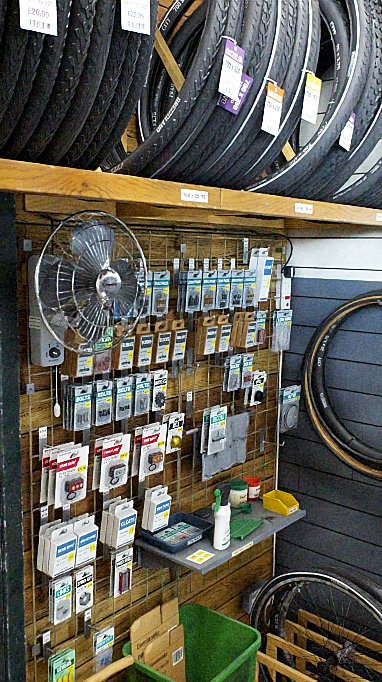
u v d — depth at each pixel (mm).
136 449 1861
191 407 2178
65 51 925
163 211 1740
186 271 1986
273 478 2651
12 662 1750
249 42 1171
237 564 2574
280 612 2531
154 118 1891
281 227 2529
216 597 2488
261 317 2299
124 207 1838
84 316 1493
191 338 2202
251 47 1174
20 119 973
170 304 2100
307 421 2615
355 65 1465
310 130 2473
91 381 1878
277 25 1239
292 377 2641
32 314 1624
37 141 1018
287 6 1239
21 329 1673
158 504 1955
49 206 1685
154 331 1887
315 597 2676
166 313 1925
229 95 1144
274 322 2304
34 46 885
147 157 1204
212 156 1310
